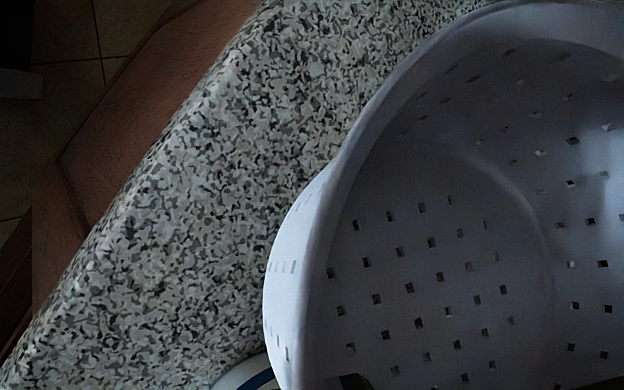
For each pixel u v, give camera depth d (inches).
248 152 8.44
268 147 8.65
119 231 7.40
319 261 2.71
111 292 7.52
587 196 5.93
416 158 6.51
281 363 3.96
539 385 6.48
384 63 9.81
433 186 6.54
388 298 6.12
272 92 8.44
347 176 2.84
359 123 2.68
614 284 5.93
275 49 8.27
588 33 3.77
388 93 2.78
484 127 5.88
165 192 7.70
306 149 9.15
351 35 9.15
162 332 8.22
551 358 6.59
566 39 3.78
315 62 8.82
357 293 5.99
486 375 6.45
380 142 6.07
